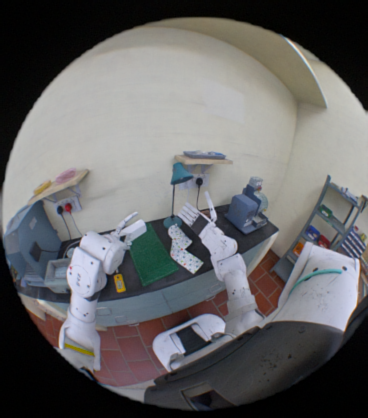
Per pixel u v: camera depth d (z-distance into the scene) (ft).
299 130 2.770
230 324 0.829
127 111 1.133
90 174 1.348
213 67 1.059
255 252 2.560
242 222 2.276
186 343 1.113
